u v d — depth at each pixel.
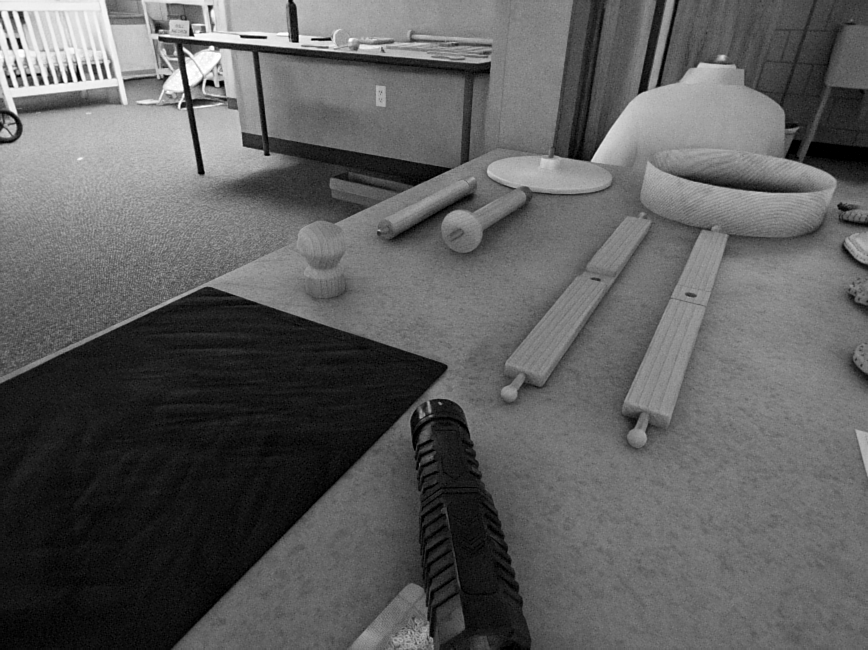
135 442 0.324
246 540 0.268
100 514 0.279
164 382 0.374
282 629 0.232
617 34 1.894
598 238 0.624
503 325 0.452
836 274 0.555
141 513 0.280
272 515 0.281
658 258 0.579
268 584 0.249
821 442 0.341
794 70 3.973
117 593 0.243
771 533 0.281
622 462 0.321
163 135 4.306
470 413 0.355
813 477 0.315
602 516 0.287
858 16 3.816
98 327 1.862
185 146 4.027
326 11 3.290
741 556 0.269
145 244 2.473
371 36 3.216
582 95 1.888
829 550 0.273
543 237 0.622
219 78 6.423
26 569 0.252
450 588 0.208
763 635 0.236
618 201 0.741
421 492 0.270
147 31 7.087
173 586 0.247
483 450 0.327
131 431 0.332
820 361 0.418
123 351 0.404
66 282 2.137
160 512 0.281
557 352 0.398
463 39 2.873
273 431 0.335
